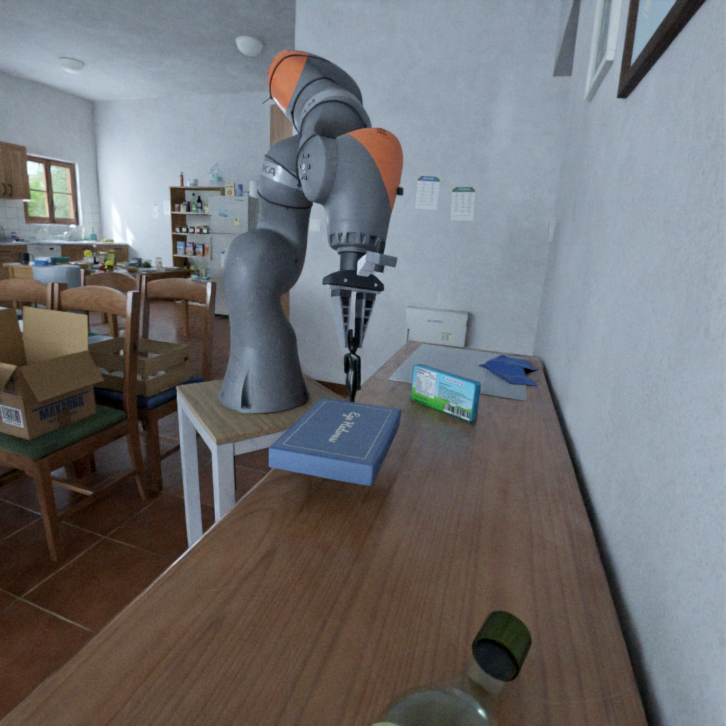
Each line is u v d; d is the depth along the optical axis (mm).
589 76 977
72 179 6372
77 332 1532
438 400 833
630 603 391
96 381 1502
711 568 269
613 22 759
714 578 264
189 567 401
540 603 385
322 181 632
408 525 487
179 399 1171
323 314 3178
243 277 965
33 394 1347
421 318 2845
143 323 2197
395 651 331
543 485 588
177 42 4229
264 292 986
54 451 1383
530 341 2803
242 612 356
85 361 1499
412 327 2876
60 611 1240
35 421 1363
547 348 1266
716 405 295
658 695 306
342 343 696
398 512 510
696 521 298
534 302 2743
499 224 2699
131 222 6720
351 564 422
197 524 1283
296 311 3235
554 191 2568
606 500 514
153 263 6770
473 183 2688
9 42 4258
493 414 834
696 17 400
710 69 361
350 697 292
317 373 3301
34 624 1185
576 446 718
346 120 742
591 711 289
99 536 1576
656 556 354
